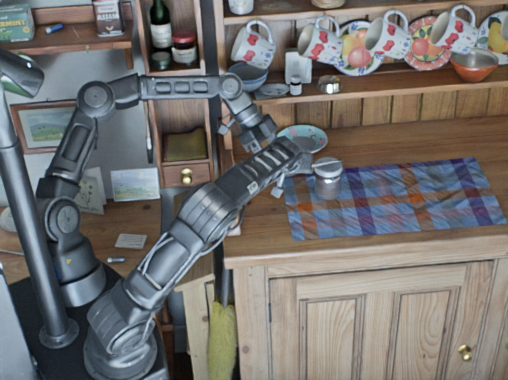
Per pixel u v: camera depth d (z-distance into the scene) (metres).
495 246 1.961
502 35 2.019
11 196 1.468
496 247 1.964
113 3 1.973
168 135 2.319
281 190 1.774
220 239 1.432
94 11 1.984
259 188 1.505
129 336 1.484
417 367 2.247
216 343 2.131
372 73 2.186
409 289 2.032
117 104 1.882
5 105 1.368
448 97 2.315
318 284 1.995
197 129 2.310
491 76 2.138
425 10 2.136
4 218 2.384
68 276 1.790
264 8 1.973
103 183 2.445
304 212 2.021
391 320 2.106
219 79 1.915
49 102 2.240
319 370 2.221
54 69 2.189
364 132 2.320
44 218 1.745
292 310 2.046
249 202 2.068
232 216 1.400
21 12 1.982
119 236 2.304
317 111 2.309
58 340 1.709
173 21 2.117
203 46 2.065
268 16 1.943
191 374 2.855
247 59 1.954
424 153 2.217
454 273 2.010
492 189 2.068
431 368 2.255
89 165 2.399
